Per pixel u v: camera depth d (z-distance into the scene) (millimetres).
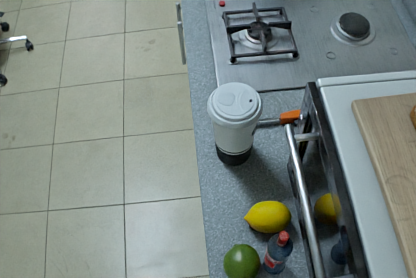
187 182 1851
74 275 1648
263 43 977
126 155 1931
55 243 1721
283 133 905
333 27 1049
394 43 1024
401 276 467
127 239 1725
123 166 1904
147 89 2123
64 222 1770
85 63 2232
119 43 2297
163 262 1670
